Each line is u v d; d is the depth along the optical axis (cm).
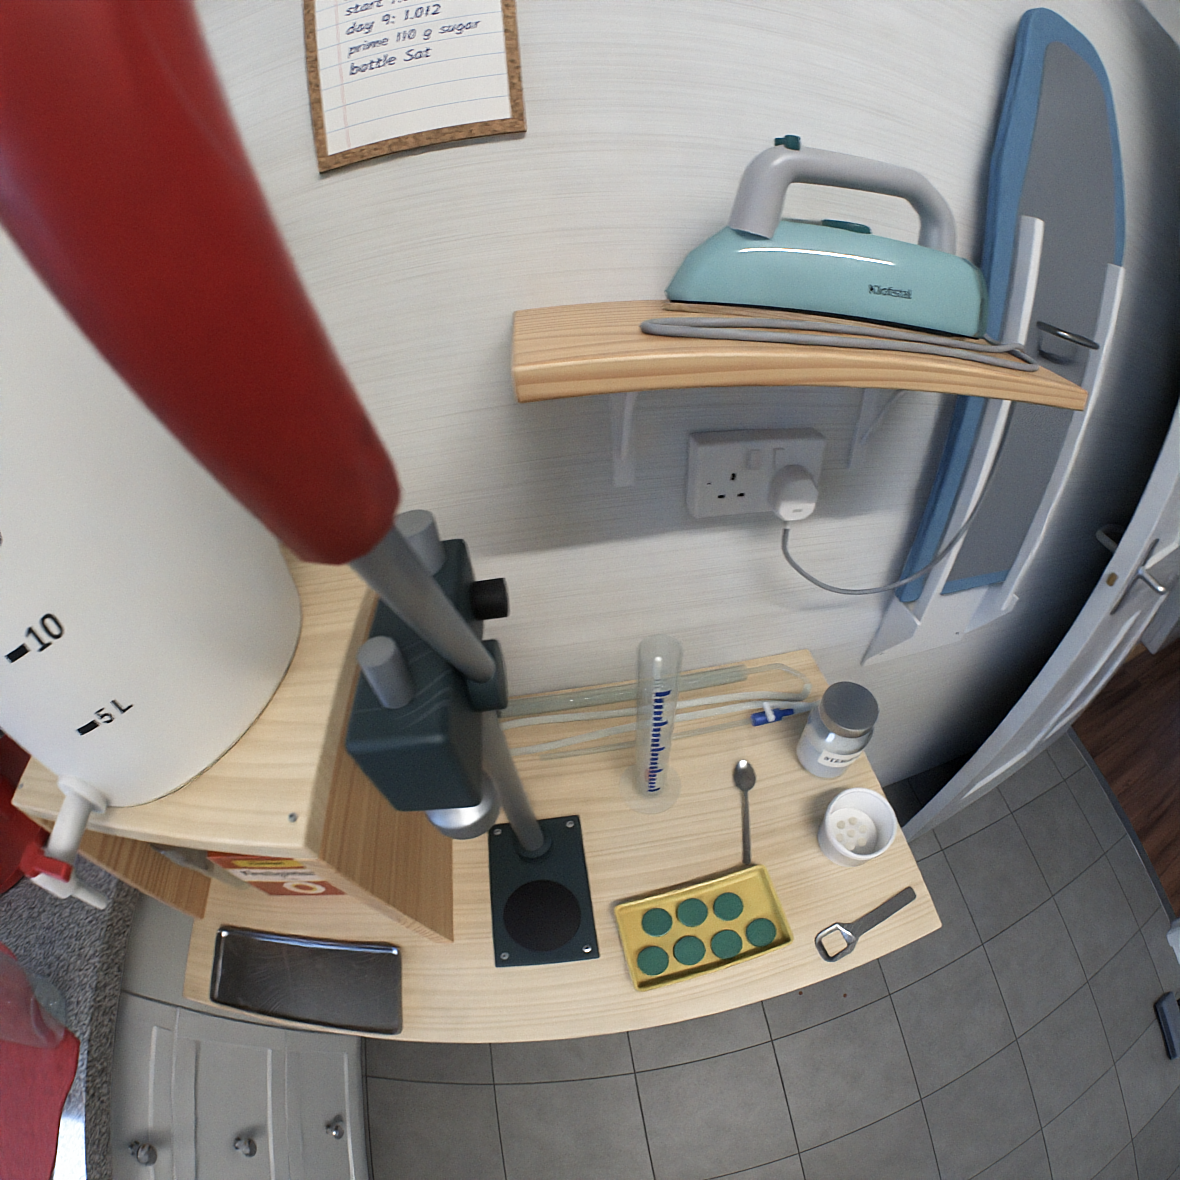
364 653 16.6
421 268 33.7
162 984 33.3
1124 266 31.5
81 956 23.3
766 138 28.4
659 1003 37.0
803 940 40.0
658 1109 67.0
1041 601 78.5
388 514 8.1
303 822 23.8
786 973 37.6
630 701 67.3
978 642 82.7
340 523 7.1
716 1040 79.4
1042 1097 38.4
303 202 27.5
